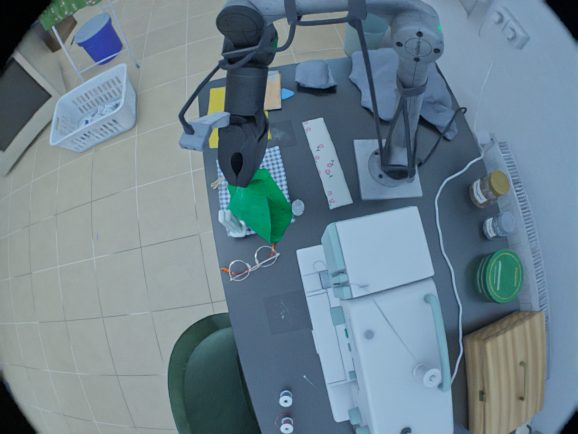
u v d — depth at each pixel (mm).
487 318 673
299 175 747
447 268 701
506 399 509
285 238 716
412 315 401
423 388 378
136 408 1253
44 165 1542
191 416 538
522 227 796
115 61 1705
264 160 753
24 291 1362
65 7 671
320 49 1681
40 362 1267
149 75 1657
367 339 395
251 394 641
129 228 1453
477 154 765
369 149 748
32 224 1457
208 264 1419
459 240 715
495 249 710
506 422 493
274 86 794
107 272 1405
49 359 1278
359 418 482
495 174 636
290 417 629
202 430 556
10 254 1411
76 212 1471
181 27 1751
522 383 515
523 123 762
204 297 1388
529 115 718
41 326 1322
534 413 490
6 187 1517
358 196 737
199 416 570
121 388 1275
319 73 754
